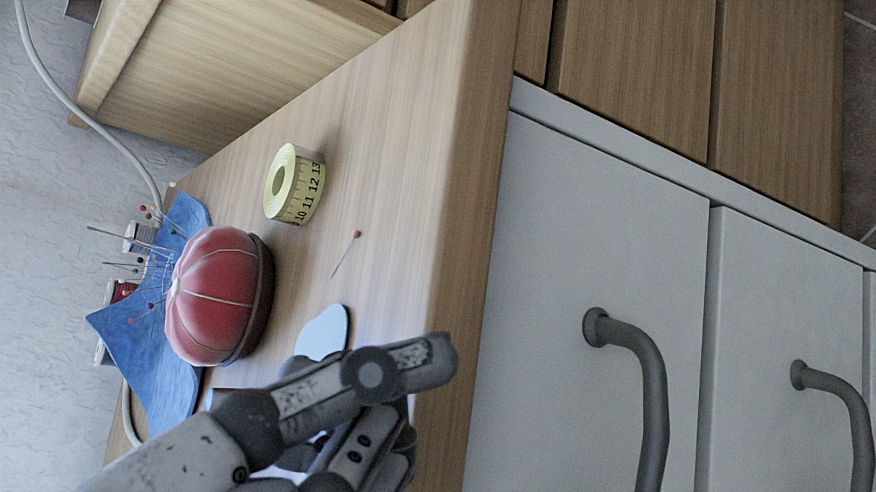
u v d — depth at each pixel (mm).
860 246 519
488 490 292
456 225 261
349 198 333
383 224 296
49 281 701
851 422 409
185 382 488
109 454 666
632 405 350
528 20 531
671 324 375
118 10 448
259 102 603
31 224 697
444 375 164
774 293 439
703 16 672
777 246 446
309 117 409
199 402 460
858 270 509
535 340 316
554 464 315
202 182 607
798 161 753
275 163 387
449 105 273
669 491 361
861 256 519
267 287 382
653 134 608
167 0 448
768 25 743
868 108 860
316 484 142
